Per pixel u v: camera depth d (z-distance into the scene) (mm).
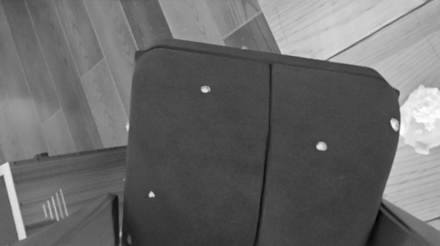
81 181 1477
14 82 2147
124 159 1631
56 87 1970
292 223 88
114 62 1759
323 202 88
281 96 100
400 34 385
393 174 394
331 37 419
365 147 93
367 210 92
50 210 1369
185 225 89
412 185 386
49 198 1380
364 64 403
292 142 92
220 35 1476
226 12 1458
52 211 1373
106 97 1796
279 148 92
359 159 92
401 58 385
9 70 2164
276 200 88
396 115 102
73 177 1461
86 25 1839
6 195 1335
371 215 96
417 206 384
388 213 101
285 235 88
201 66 104
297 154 91
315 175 90
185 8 1550
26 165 1361
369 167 92
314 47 428
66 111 1940
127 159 108
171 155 90
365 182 91
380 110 100
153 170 92
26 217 1311
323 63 115
